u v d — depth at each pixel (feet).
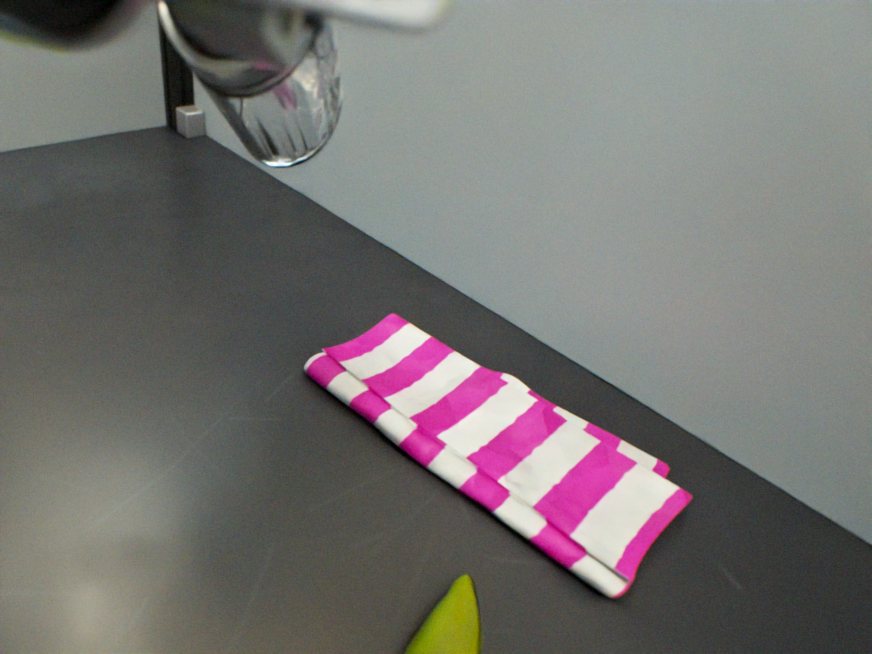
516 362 1.260
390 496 0.960
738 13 0.792
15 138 2.211
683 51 0.865
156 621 0.781
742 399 0.991
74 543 0.873
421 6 0.243
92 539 0.879
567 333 1.252
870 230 0.764
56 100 2.195
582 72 1.004
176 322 1.344
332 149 1.721
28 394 1.134
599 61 0.973
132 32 2.171
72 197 1.898
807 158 0.791
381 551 0.877
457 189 1.359
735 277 0.925
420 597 0.820
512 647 0.767
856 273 0.794
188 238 1.687
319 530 0.904
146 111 2.443
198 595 0.813
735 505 0.966
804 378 0.898
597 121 1.016
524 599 0.822
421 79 1.321
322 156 1.780
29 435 1.047
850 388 0.852
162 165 2.156
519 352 1.290
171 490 0.957
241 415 1.104
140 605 0.798
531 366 1.251
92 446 1.030
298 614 0.795
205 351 1.260
